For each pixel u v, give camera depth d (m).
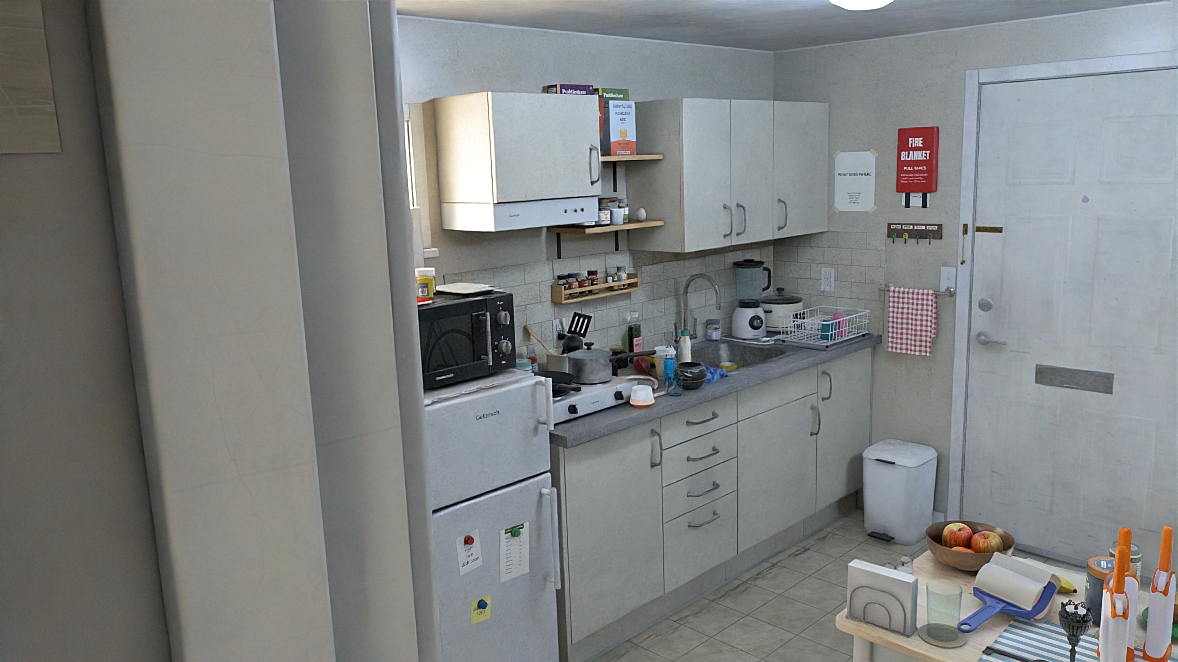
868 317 4.408
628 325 4.010
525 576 2.918
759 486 3.842
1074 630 1.761
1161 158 3.441
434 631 0.255
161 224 0.175
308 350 0.212
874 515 4.238
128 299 0.179
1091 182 3.627
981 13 3.507
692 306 4.313
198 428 0.185
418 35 3.109
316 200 0.209
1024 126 3.771
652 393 3.268
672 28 3.609
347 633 0.228
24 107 0.166
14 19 0.164
